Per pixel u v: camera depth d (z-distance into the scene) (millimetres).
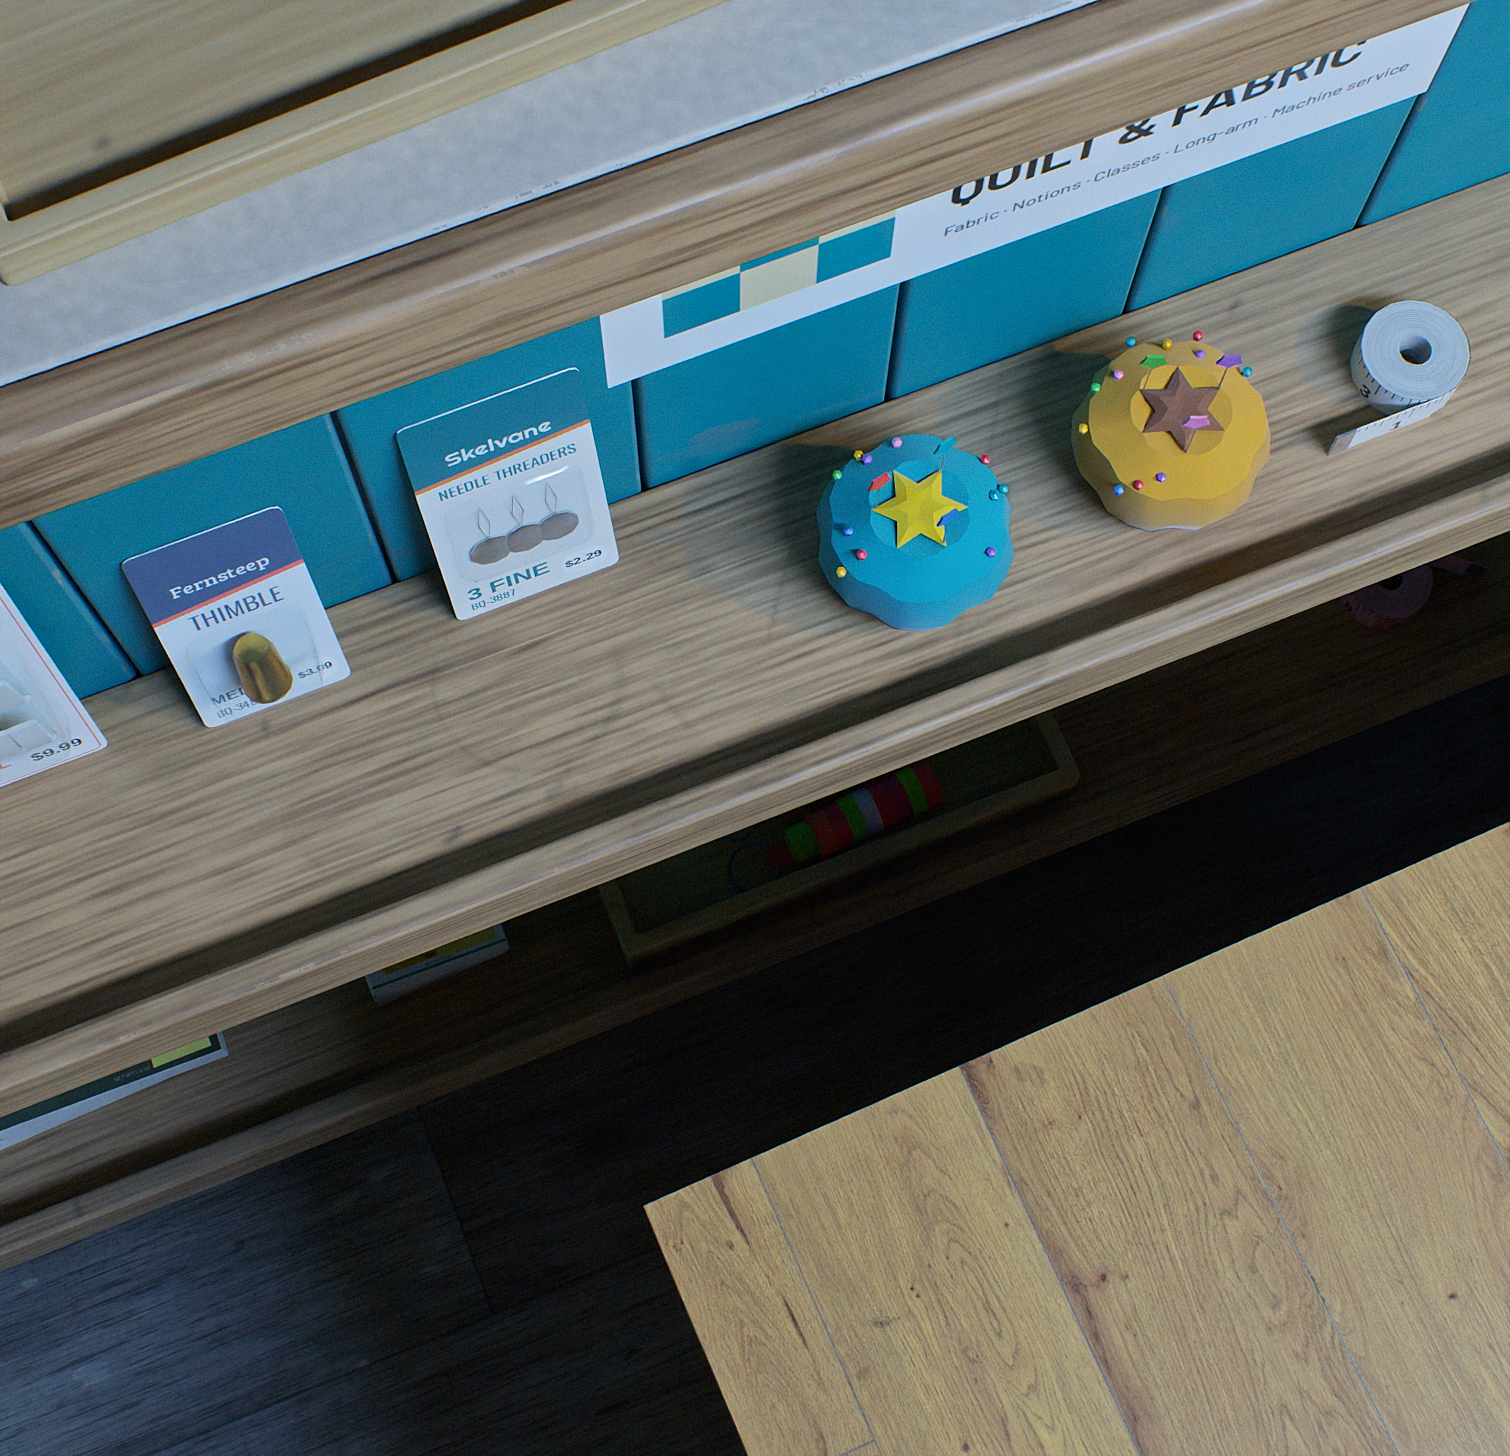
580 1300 1421
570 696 876
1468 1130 739
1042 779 1109
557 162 608
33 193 597
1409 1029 747
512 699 876
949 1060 1464
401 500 828
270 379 601
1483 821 1511
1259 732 1126
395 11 613
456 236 601
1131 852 1503
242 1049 1100
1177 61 633
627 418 838
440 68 597
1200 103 785
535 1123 1451
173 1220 1432
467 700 876
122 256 599
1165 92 647
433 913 830
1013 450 906
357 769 868
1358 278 928
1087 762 1143
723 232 622
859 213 642
